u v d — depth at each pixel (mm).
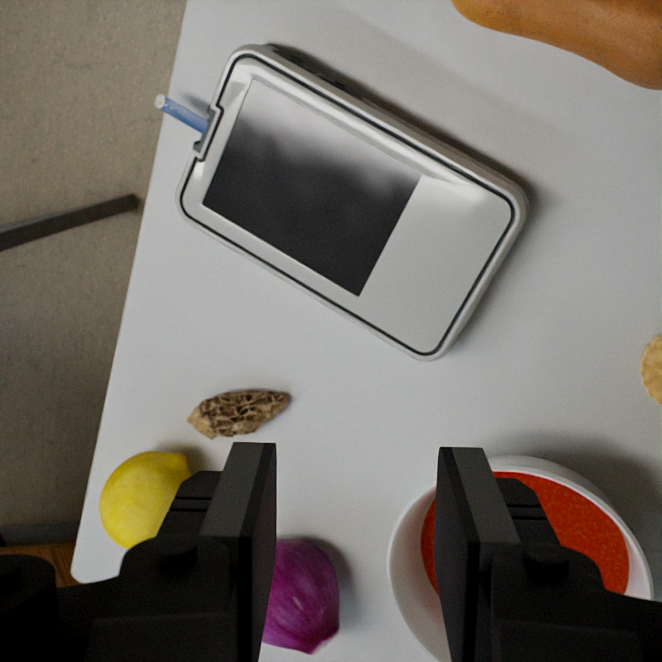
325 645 593
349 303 517
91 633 77
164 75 1330
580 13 411
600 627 89
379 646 614
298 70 488
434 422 551
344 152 492
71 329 1523
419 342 510
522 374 523
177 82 539
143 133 1370
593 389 512
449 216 483
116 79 1357
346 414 569
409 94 496
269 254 524
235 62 498
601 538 507
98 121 1388
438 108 493
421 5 480
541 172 486
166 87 1335
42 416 1600
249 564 110
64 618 98
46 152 1435
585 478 499
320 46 504
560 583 97
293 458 591
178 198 532
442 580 135
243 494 121
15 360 1582
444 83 488
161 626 78
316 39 504
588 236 488
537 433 531
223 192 522
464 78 484
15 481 1668
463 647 112
